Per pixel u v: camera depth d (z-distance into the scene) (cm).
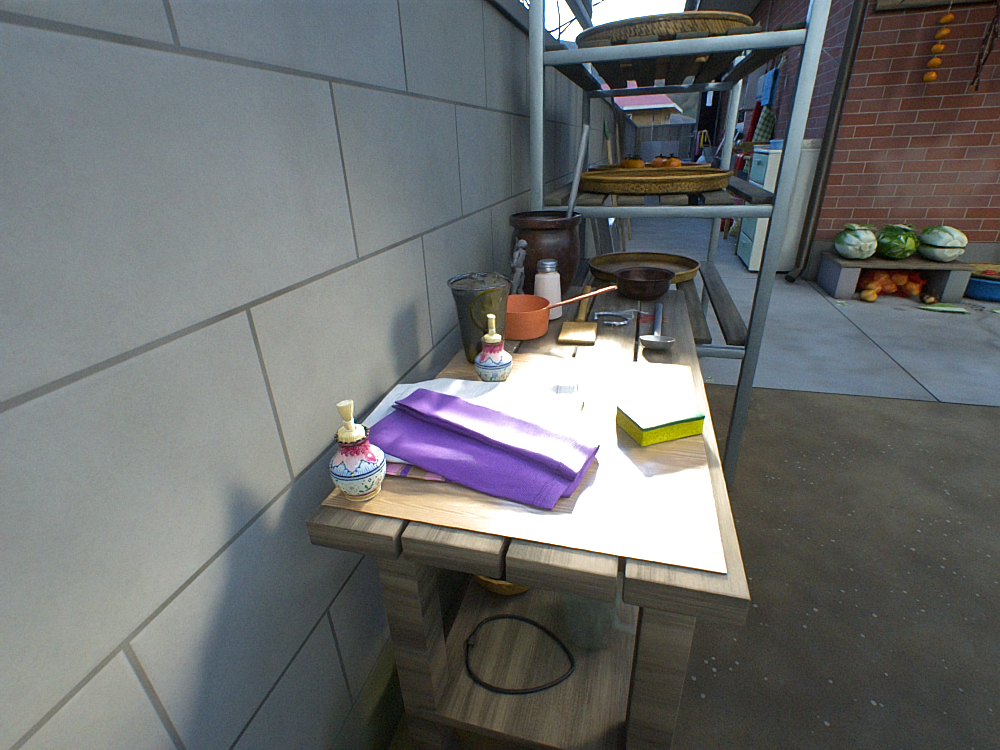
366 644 71.6
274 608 51.3
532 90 109.2
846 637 97.4
